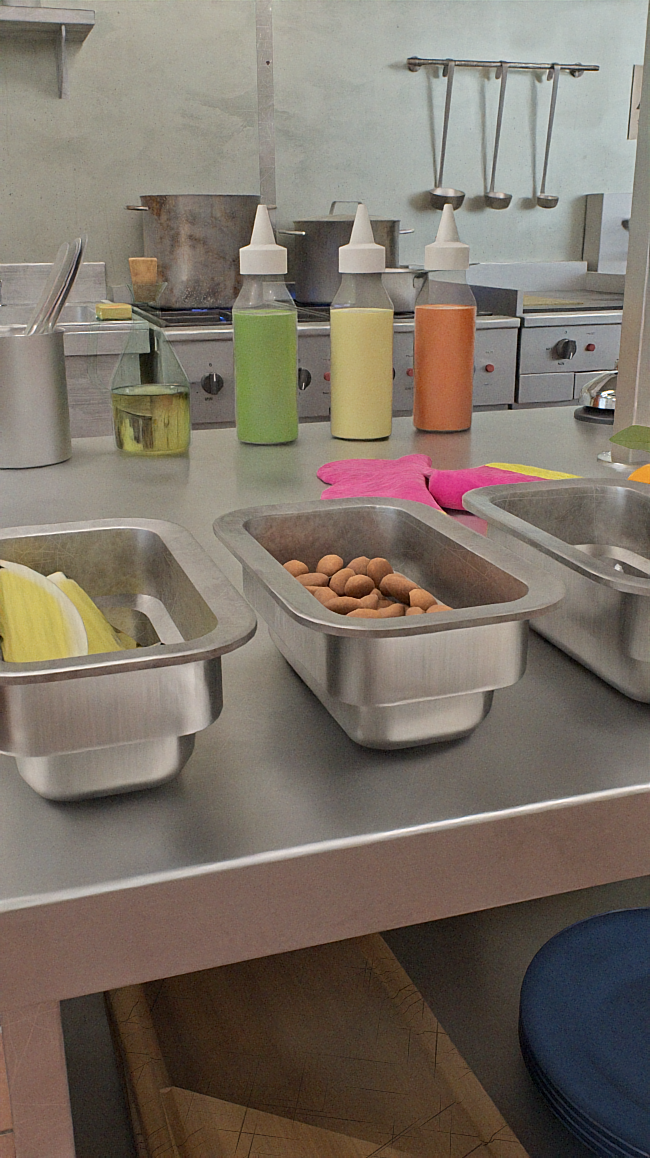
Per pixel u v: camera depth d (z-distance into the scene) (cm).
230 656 50.4
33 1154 37.6
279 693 46.4
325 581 47.7
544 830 37.8
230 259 253.7
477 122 299.1
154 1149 60.6
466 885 37.4
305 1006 71.4
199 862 34.2
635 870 39.7
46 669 32.8
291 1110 63.1
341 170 291.4
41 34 252.0
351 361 97.2
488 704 41.3
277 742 42.0
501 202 298.6
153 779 37.6
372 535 52.5
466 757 40.8
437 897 37.2
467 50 292.3
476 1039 79.4
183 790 38.5
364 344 96.6
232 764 40.4
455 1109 63.1
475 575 44.6
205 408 220.1
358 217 95.5
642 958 82.9
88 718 34.9
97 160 271.9
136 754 36.8
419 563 50.0
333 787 38.7
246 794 38.2
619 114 311.3
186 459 92.7
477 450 95.5
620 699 45.6
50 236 273.8
